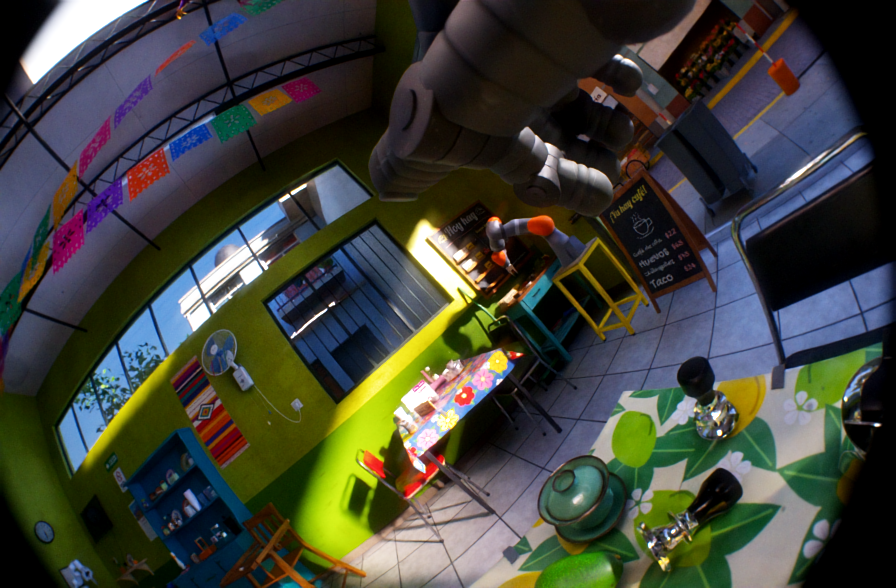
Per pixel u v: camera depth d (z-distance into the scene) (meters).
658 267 1.353
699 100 1.020
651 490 0.190
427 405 1.482
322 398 2.043
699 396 0.171
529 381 2.399
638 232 1.399
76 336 1.454
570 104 0.064
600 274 2.441
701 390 0.168
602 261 2.326
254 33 1.366
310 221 2.622
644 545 0.138
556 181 0.060
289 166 2.753
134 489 1.135
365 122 3.212
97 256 1.478
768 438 0.095
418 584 0.965
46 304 0.953
